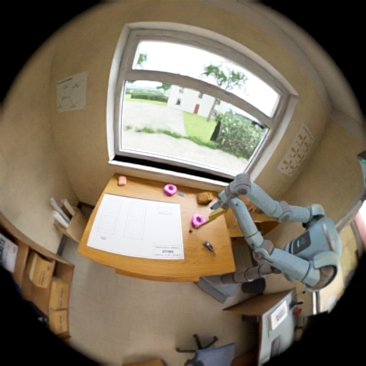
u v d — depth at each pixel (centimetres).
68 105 43.2
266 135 78.8
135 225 63.6
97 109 53.2
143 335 37.0
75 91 37.9
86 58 22.7
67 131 58.1
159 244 59.2
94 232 50.4
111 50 25.5
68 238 90.8
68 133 59.7
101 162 83.9
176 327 54.3
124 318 49.6
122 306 61.5
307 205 72.9
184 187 101.1
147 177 96.5
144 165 90.2
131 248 52.5
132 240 56.1
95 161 82.7
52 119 44.8
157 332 44.8
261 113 65.7
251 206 88.8
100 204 65.5
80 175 93.1
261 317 27.8
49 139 51.8
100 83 40.8
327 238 14.7
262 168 88.5
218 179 103.5
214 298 89.5
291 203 99.1
